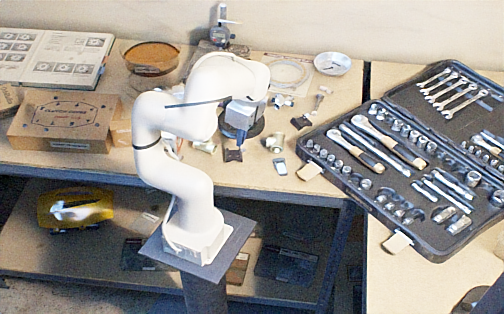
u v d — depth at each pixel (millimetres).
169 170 1307
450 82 1793
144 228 2258
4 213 2528
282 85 1789
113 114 1615
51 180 2418
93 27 1941
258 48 1931
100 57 1842
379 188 1497
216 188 1564
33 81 1760
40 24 1957
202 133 1158
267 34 1879
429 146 1569
